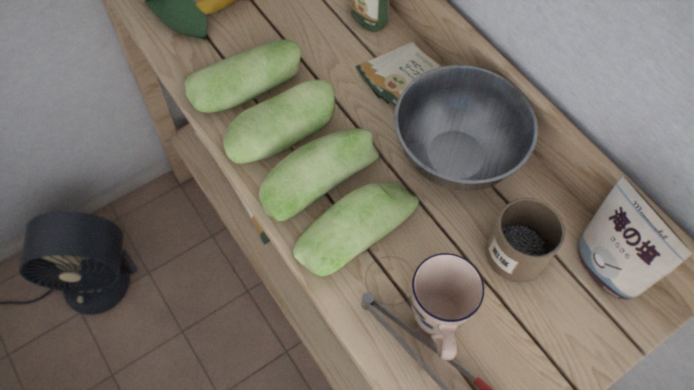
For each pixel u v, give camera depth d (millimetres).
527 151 913
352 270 907
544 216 884
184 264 1773
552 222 874
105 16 1384
